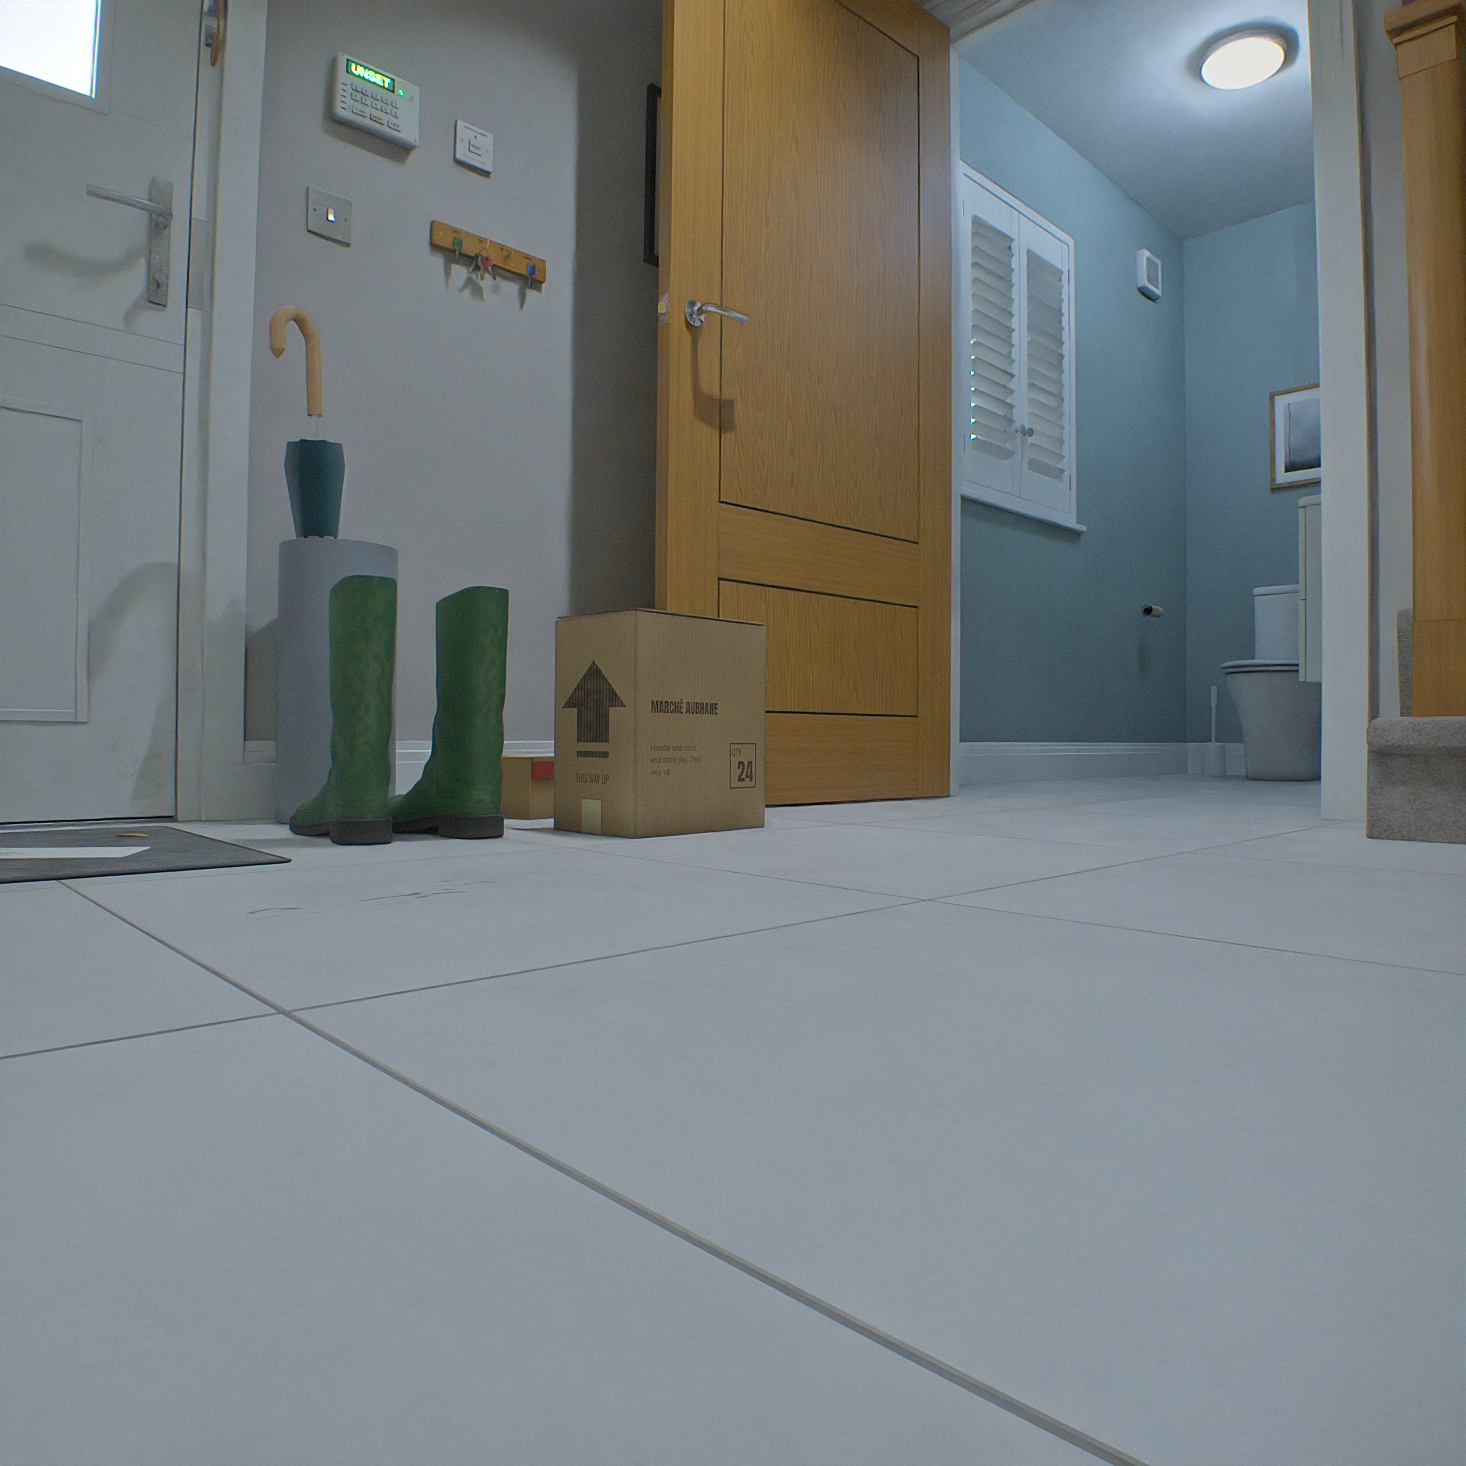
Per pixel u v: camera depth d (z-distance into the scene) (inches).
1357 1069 18.66
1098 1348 10.05
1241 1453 8.44
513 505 86.26
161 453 67.22
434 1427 8.79
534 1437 8.69
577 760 64.01
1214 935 31.78
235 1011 22.13
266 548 72.15
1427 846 58.34
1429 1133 15.50
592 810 62.84
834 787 92.41
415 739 80.25
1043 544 146.92
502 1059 19.23
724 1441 8.69
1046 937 31.49
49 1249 11.60
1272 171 157.89
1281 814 83.46
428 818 61.09
